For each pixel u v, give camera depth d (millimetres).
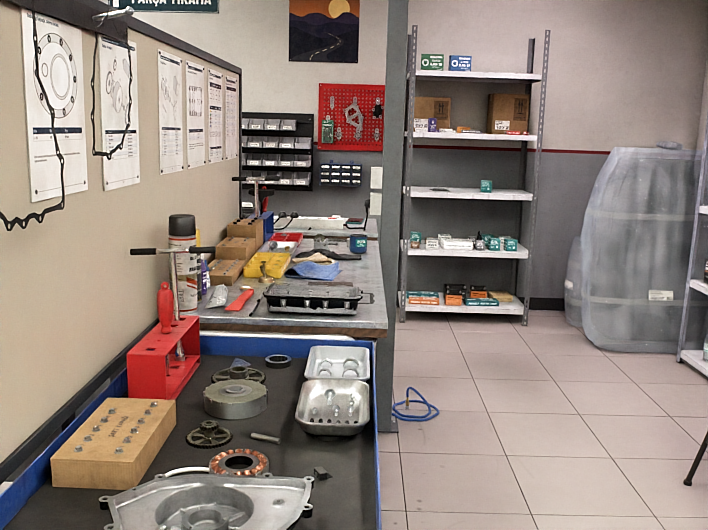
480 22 4802
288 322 1623
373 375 1333
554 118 4930
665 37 4806
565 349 4284
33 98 994
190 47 1873
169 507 895
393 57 2718
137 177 1476
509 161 4996
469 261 5149
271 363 1474
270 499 893
